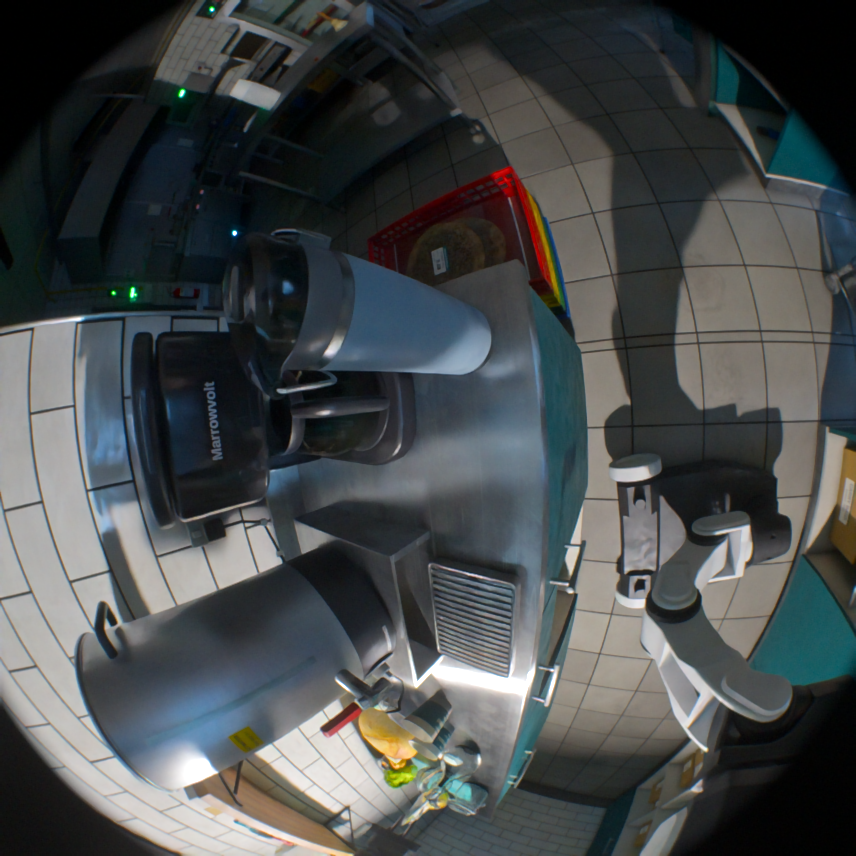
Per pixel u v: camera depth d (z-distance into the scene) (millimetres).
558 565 462
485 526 341
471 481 344
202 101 960
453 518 369
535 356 277
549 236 843
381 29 602
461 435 343
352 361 171
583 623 1079
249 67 831
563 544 493
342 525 445
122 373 324
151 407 145
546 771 1223
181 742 100
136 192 1747
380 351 177
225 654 200
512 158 921
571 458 543
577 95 586
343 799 520
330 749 565
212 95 984
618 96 469
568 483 510
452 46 764
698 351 689
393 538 384
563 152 774
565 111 669
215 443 188
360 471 473
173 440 161
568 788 1066
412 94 894
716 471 593
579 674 1090
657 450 844
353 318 144
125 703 88
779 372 466
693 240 584
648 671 841
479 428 327
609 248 811
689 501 660
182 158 2107
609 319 884
